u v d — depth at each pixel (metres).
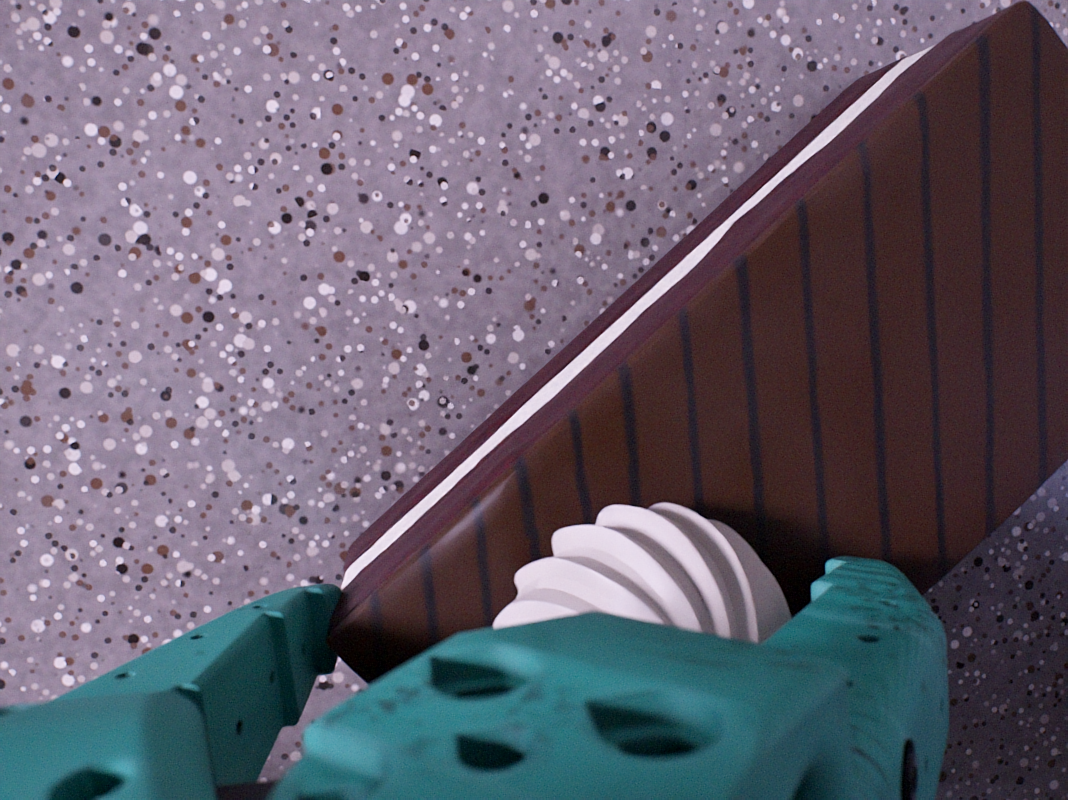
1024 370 0.112
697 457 0.107
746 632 0.091
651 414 0.105
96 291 0.133
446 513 0.108
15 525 0.135
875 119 0.112
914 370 0.110
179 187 0.133
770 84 0.145
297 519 0.141
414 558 0.104
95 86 0.129
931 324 0.109
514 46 0.138
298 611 0.104
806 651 0.073
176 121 0.132
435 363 0.142
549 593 0.093
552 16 0.138
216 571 0.140
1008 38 0.106
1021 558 0.162
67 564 0.137
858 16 0.145
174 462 0.137
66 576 0.137
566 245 0.143
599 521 0.102
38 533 0.136
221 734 0.083
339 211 0.137
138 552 0.138
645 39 0.141
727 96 0.144
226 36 0.131
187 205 0.133
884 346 0.109
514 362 0.144
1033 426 0.113
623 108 0.141
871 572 0.094
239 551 0.141
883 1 0.146
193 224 0.134
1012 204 0.109
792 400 0.108
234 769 0.085
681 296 0.112
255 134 0.134
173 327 0.135
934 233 0.108
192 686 0.079
